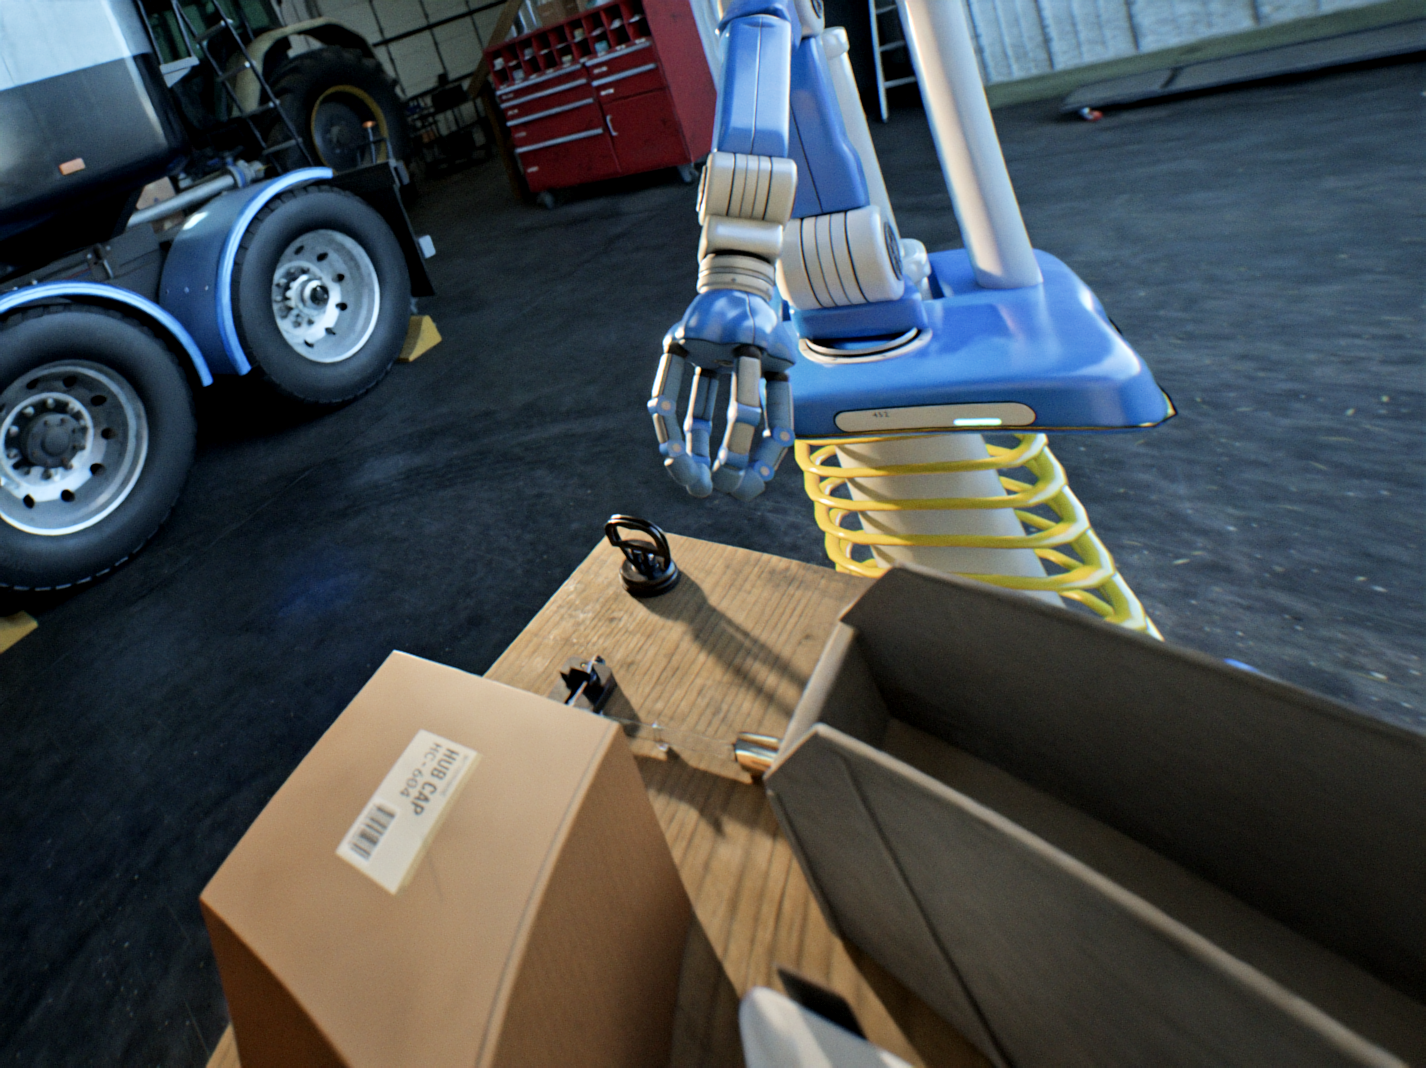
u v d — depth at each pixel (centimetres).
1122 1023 42.7
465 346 424.4
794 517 211.9
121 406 343.3
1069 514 109.8
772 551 203.1
